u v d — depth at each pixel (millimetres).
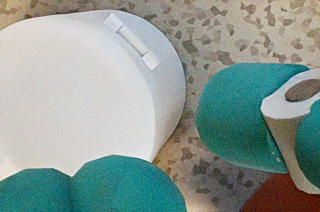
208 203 218
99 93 159
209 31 210
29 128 164
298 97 120
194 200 219
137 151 160
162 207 106
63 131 162
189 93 214
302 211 163
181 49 212
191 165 217
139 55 167
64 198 108
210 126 136
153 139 162
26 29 160
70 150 163
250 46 208
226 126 133
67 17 163
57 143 163
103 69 158
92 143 162
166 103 177
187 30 211
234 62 210
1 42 162
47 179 109
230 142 133
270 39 207
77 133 162
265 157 128
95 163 112
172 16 211
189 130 216
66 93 161
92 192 106
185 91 211
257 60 209
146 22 207
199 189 218
